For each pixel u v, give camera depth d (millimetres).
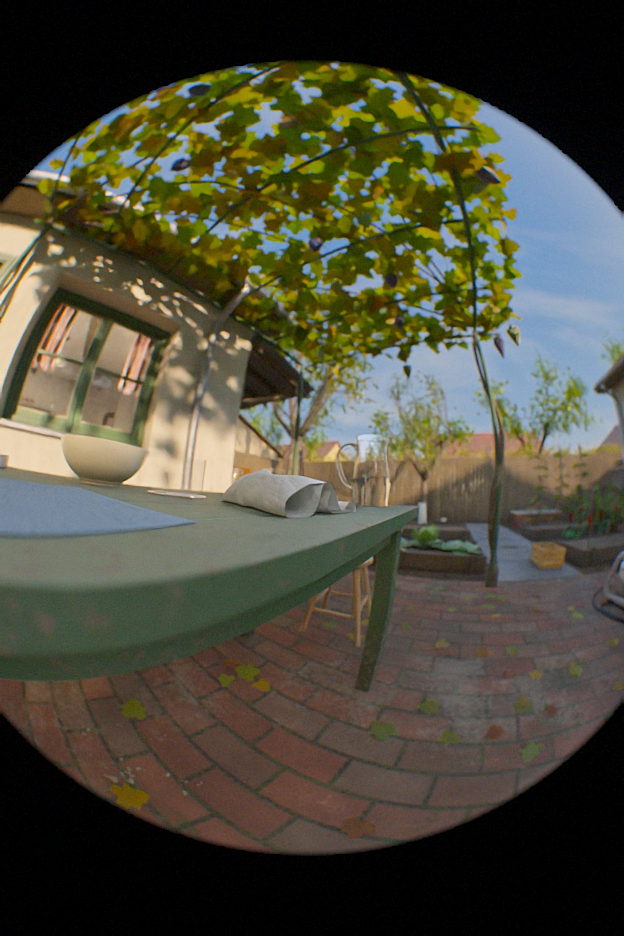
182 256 1094
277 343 2358
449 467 5619
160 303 1345
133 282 1099
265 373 2929
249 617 185
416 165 382
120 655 80
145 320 1400
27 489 123
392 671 651
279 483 342
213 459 1871
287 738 323
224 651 756
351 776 162
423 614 1126
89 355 1084
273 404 7049
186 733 257
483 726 204
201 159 360
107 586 51
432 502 5752
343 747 283
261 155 436
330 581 320
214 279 1402
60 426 937
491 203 442
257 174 555
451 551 2085
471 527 4417
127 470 425
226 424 1993
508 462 4653
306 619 1020
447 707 364
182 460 1624
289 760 231
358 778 151
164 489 660
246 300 1692
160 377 1520
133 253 983
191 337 1640
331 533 206
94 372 1149
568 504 3359
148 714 272
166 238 885
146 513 185
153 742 169
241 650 789
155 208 614
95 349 1125
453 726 264
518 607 875
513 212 389
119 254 842
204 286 1565
